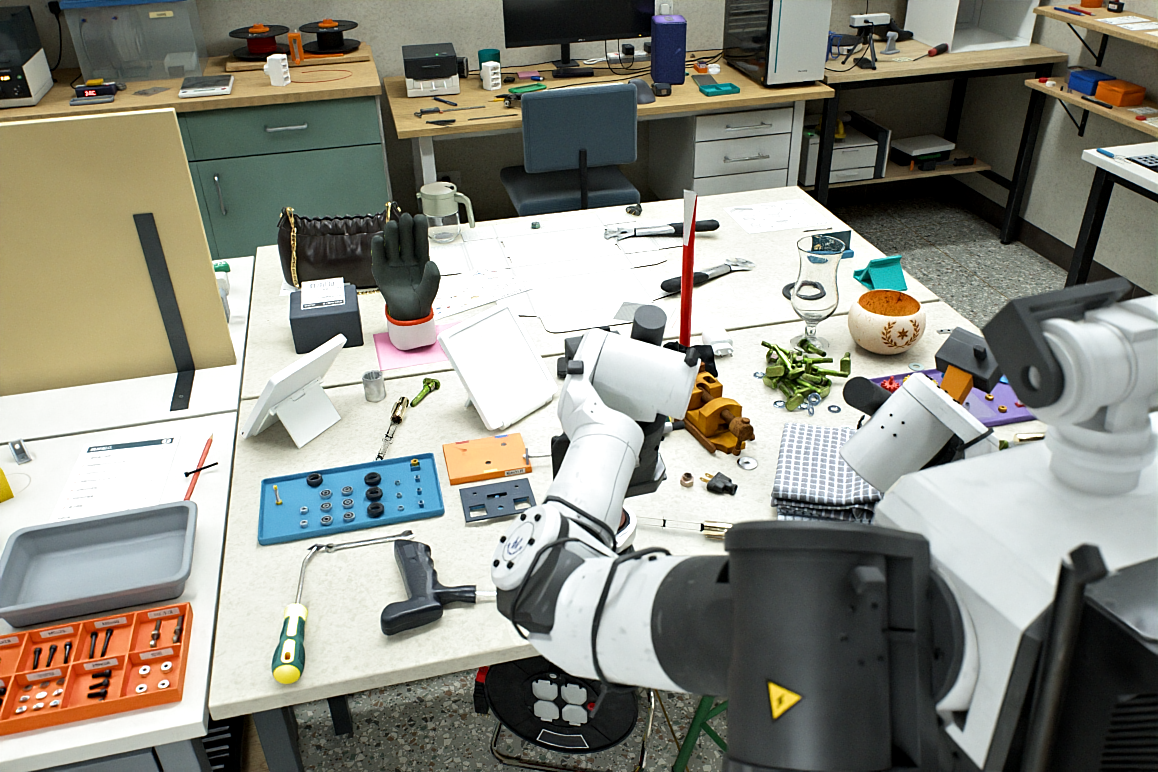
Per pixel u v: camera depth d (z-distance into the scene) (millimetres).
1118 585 514
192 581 1256
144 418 1591
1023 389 572
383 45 3517
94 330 1640
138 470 1466
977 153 4137
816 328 1755
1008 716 535
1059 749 551
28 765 1038
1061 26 3547
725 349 1662
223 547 1324
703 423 1440
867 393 1006
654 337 984
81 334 1638
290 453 1461
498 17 3562
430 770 1883
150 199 1551
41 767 1044
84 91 2938
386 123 3664
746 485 1366
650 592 620
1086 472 593
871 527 536
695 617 573
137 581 1252
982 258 3829
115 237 1569
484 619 1157
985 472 624
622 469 875
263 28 3239
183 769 1138
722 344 1671
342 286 1780
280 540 1282
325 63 3238
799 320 1793
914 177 3921
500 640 1128
